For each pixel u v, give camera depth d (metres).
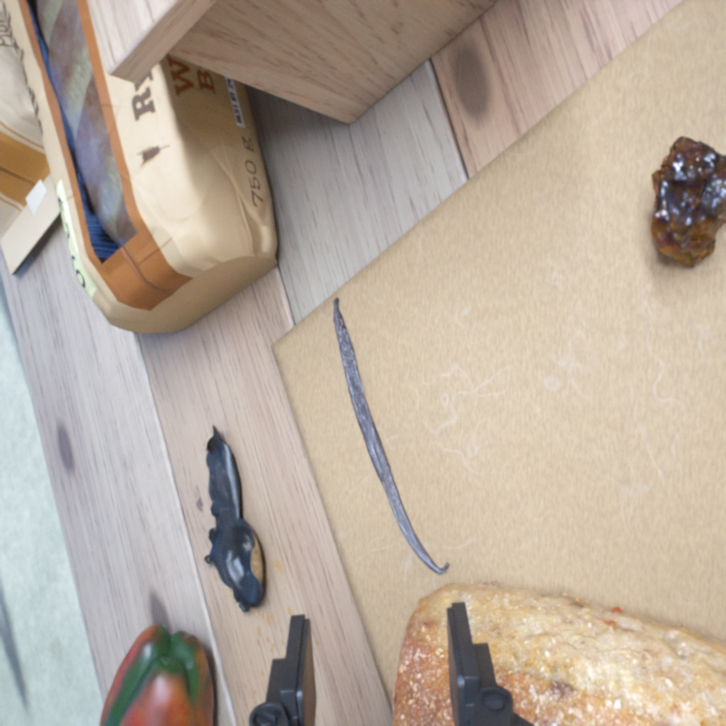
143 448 0.579
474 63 0.426
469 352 0.434
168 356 0.561
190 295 0.488
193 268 0.452
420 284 0.448
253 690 0.532
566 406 0.407
